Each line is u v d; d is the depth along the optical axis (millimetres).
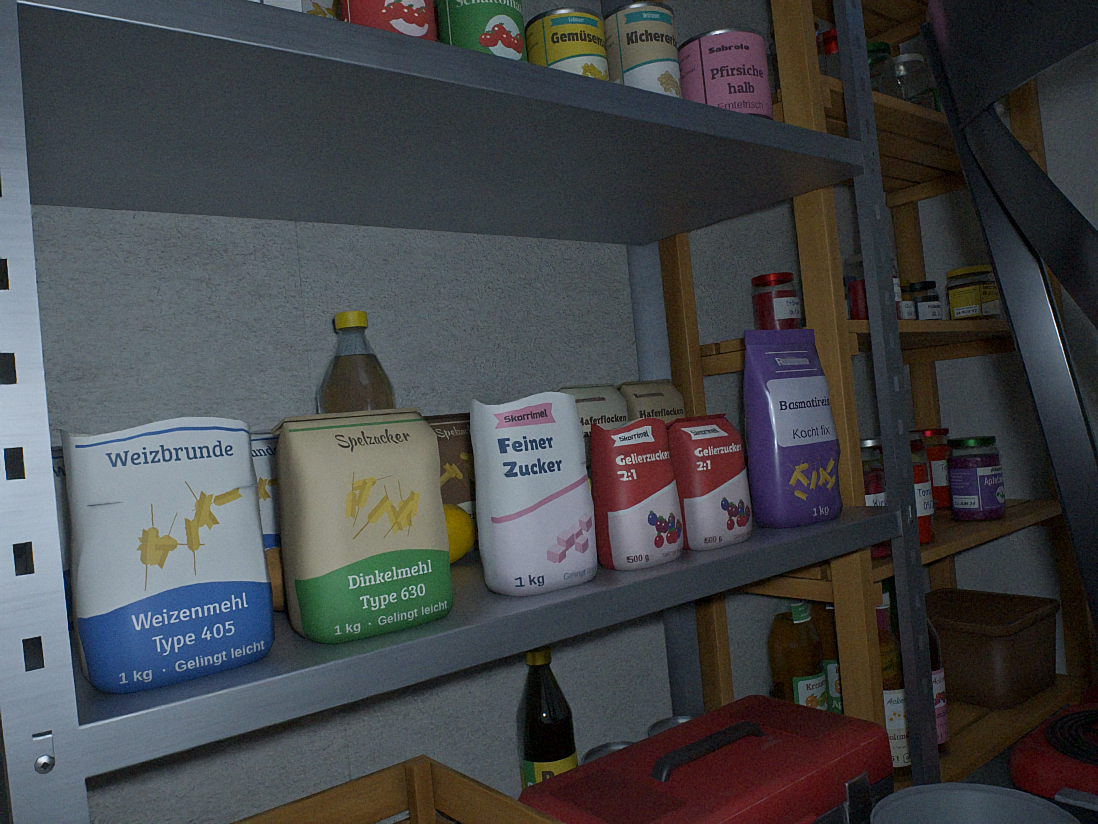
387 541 592
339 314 842
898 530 940
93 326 820
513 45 698
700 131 779
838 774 886
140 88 567
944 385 1721
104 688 492
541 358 1157
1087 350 1502
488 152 778
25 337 436
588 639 1174
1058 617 1573
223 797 863
